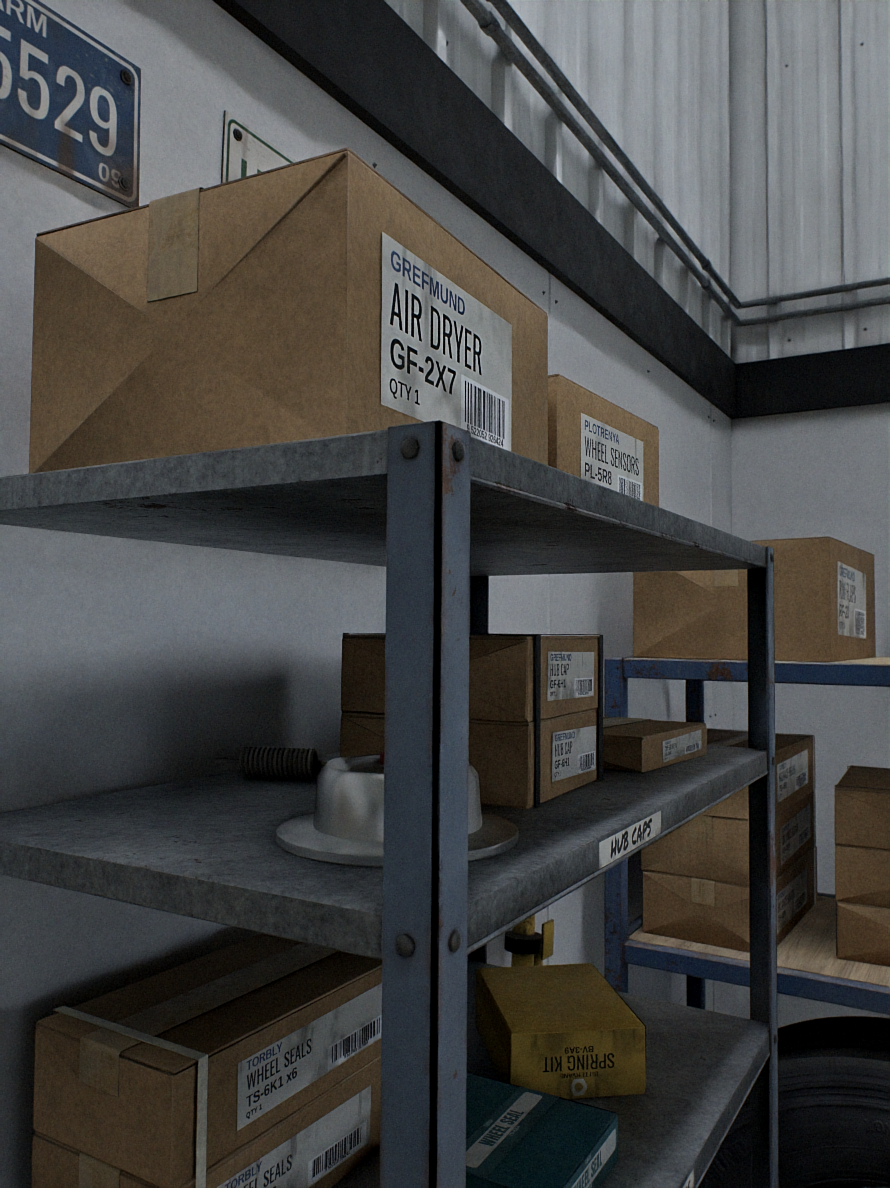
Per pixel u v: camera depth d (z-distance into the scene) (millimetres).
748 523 3093
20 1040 836
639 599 1993
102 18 932
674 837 1948
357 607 1287
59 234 735
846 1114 1724
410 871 505
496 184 1622
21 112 848
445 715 507
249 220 644
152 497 627
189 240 669
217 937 1048
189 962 938
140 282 691
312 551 1038
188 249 669
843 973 1749
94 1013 813
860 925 1810
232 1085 758
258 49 1131
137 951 951
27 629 849
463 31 1574
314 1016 846
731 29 3191
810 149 3043
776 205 3071
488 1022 1131
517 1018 1061
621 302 2161
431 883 498
